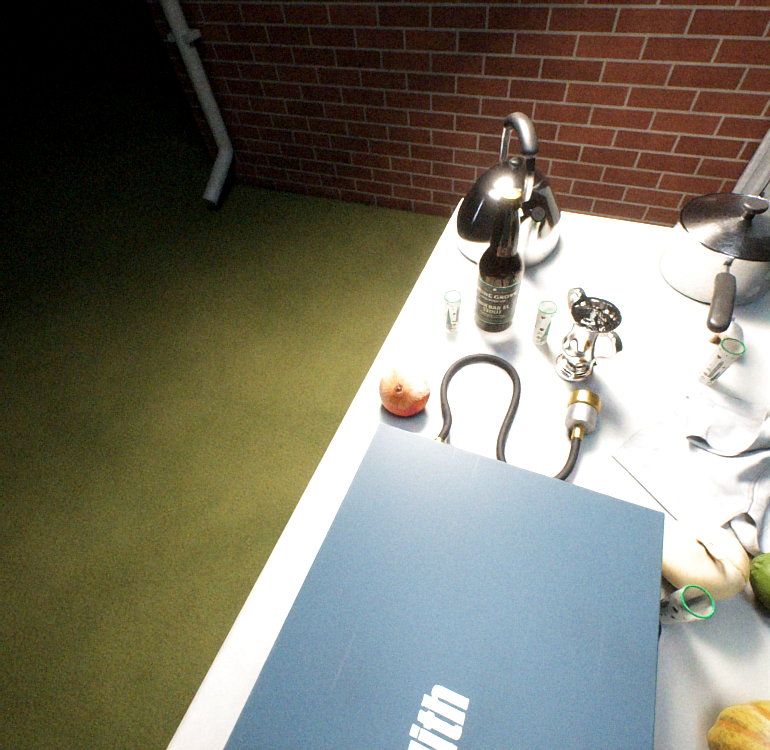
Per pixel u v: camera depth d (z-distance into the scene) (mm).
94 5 3213
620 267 773
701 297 699
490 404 626
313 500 561
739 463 516
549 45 1428
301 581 503
